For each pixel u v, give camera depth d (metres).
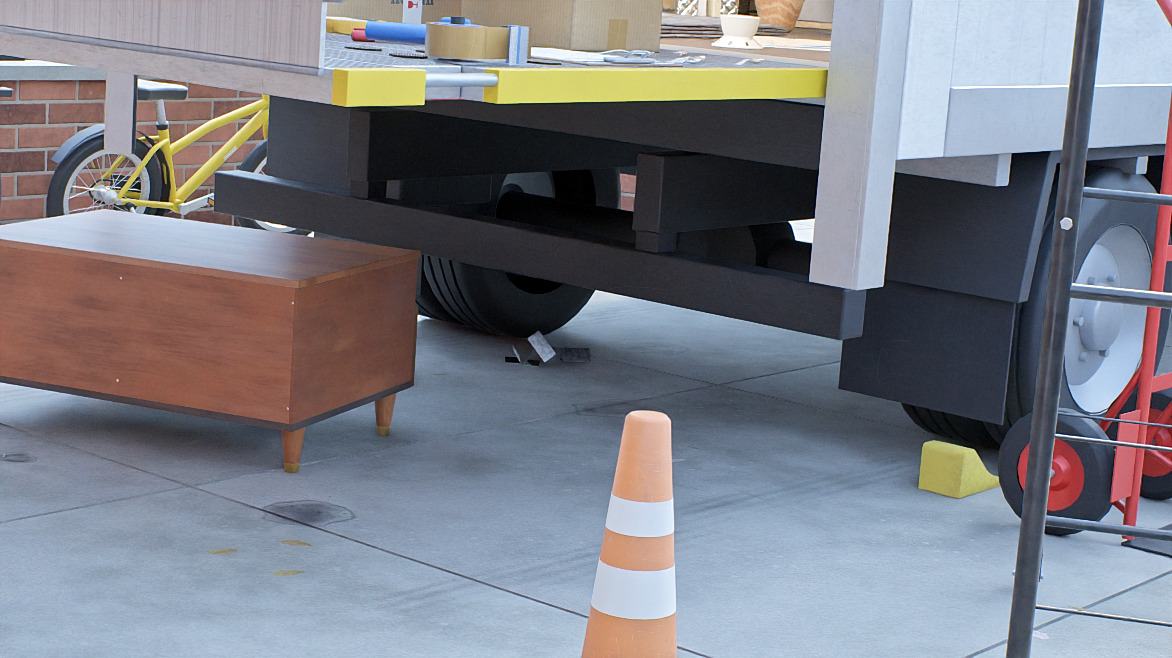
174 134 7.154
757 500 4.268
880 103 3.739
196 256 4.287
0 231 4.423
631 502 2.835
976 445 4.900
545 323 5.793
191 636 3.227
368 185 4.856
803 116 3.932
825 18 5.865
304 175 5.235
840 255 3.799
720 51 4.180
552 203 5.680
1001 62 4.039
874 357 4.554
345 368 4.319
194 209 6.741
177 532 3.760
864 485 4.452
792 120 3.948
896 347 4.517
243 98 7.361
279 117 5.273
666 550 2.855
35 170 6.748
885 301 4.524
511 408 4.932
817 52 4.440
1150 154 4.655
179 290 4.191
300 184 5.038
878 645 3.421
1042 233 4.512
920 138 3.857
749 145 4.015
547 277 4.523
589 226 5.576
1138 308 4.889
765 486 4.384
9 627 3.208
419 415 4.794
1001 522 4.236
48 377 4.335
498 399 5.017
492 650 3.263
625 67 3.436
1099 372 4.842
